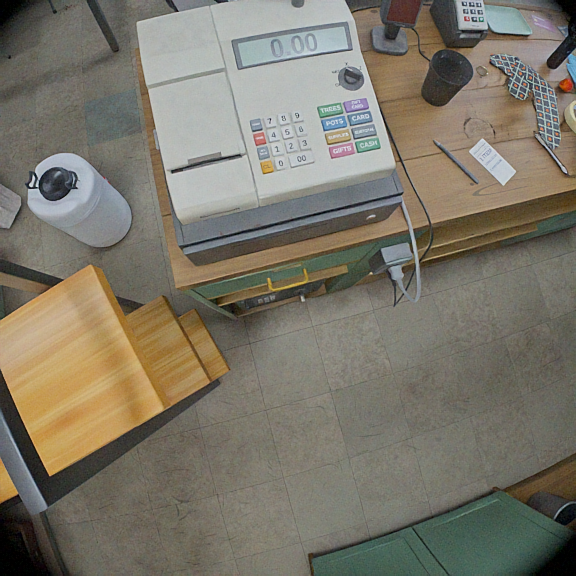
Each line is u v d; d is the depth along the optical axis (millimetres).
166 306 1002
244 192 534
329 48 553
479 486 1441
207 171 525
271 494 1411
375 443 1468
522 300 1620
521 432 1494
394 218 692
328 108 548
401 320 1578
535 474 1450
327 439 1465
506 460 1467
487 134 742
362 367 1530
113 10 1888
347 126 556
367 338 1557
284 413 1480
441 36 790
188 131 522
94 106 1742
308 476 1431
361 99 554
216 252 593
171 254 660
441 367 1543
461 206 703
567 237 1699
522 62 796
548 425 1504
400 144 726
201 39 528
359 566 1170
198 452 1433
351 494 1422
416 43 787
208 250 570
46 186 1184
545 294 1631
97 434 549
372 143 552
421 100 752
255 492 1410
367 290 1601
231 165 528
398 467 1450
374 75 760
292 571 1346
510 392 1530
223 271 657
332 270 1036
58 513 1346
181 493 1396
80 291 595
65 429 548
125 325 608
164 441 1436
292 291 1292
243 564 1345
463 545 1103
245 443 1449
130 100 1755
